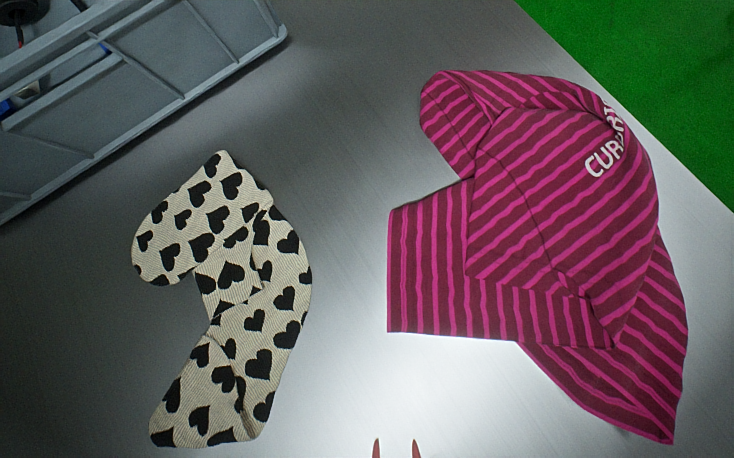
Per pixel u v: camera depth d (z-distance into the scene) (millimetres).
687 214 450
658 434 378
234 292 441
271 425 402
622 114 498
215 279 447
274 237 468
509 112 488
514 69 531
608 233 432
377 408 401
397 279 443
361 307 437
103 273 467
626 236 423
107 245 479
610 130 471
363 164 497
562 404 393
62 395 424
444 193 465
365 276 448
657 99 1332
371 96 530
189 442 388
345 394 407
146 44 422
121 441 405
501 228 451
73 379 429
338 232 468
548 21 1470
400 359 416
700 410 384
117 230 485
